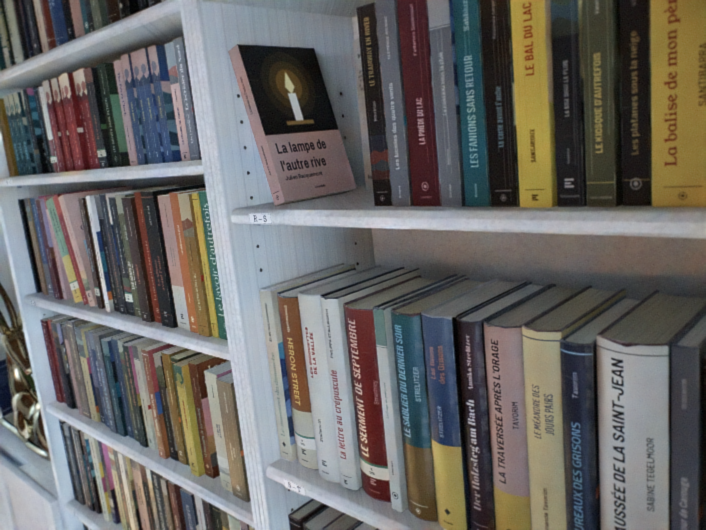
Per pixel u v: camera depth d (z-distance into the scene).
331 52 0.889
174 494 1.112
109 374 1.181
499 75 0.519
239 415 0.847
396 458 0.693
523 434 0.589
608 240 0.727
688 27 0.420
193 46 0.746
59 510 1.460
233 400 0.900
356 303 0.723
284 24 0.822
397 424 0.691
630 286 0.721
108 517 1.349
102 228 1.090
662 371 0.481
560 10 0.475
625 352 0.491
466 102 0.548
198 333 0.932
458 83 0.550
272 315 0.806
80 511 1.406
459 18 0.536
